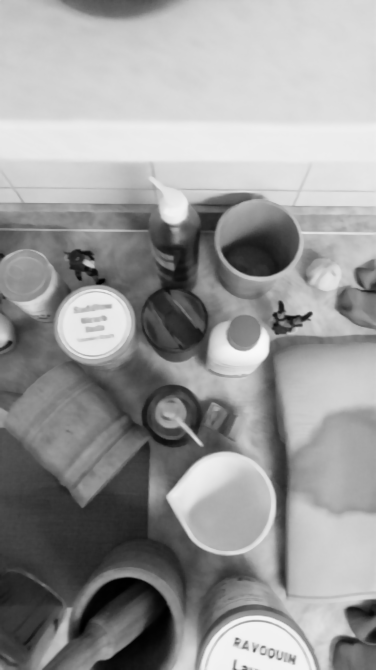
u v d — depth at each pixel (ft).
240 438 2.140
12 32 0.442
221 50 0.435
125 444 1.778
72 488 1.786
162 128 0.421
